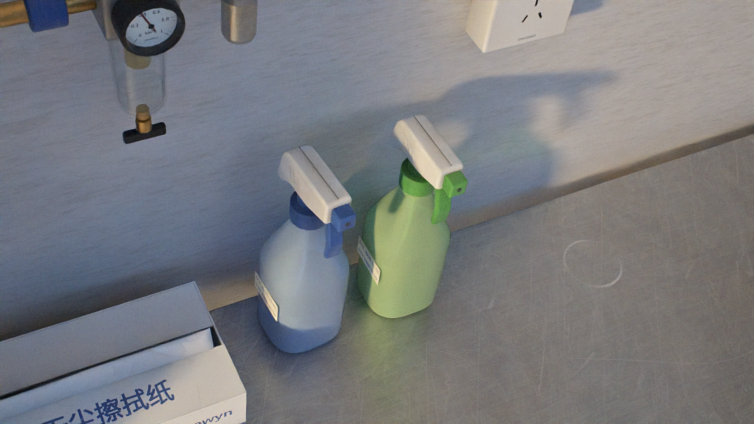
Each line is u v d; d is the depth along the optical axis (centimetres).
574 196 112.9
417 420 92.4
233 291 102.0
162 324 87.6
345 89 87.4
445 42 88.9
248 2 68.6
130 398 82.6
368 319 99.0
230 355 94.5
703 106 118.4
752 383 99.3
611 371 98.3
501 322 100.6
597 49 100.2
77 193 81.8
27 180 78.3
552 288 104.1
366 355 96.2
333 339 97.0
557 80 100.9
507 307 101.8
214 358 86.0
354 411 92.2
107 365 82.3
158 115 79.5
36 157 77.0
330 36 81.8
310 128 89.0
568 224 110.1
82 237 85.9
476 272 104.3
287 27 79.0
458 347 98.0
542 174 112.9
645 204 113.4
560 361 98.4
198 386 84.1
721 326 103.4
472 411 93.6
